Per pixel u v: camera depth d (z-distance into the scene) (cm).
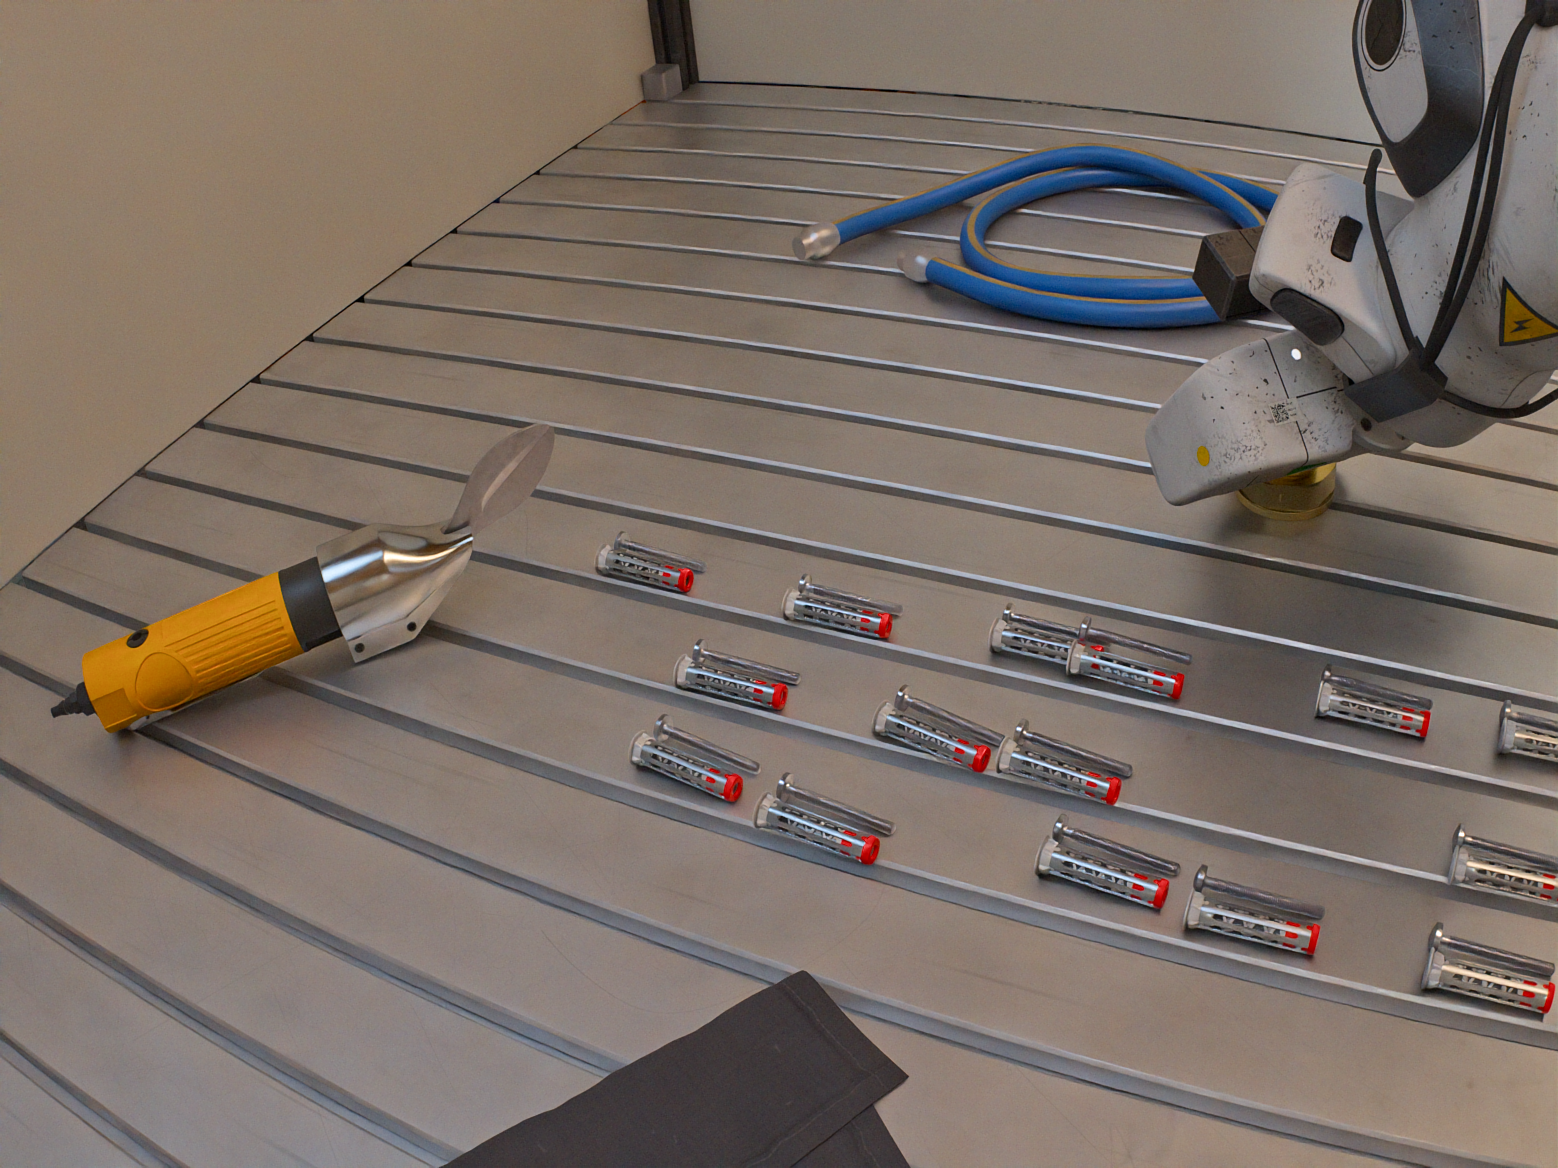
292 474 85.2
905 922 53.7
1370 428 61.9
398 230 107.8
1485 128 45.6
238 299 93.9
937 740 60.9
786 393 86.0
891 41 126.7
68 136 77.4
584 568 73.9
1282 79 112.2
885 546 72.8
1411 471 73.4
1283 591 66.7
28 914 58.7
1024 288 90.1
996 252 98.9
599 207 114.0
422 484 82.3
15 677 71.5
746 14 131.5
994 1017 49.7
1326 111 111.8
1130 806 57.1
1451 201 49.5
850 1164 45.4
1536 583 64.9
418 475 83.2
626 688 67.2
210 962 54.5
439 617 71.9
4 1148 46.8
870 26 126.7
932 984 51.2
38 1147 46.9
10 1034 51.5
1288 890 52.5
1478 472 73.4
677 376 89.1
